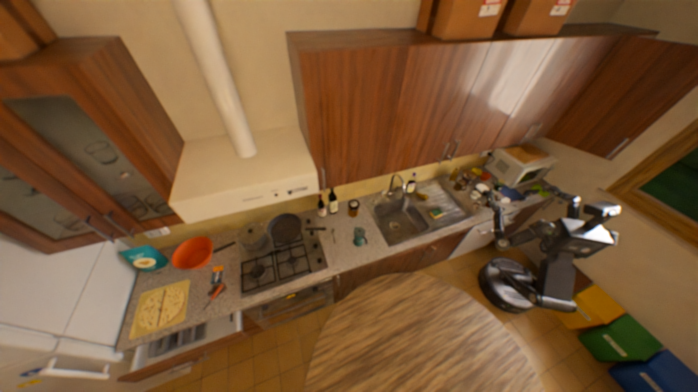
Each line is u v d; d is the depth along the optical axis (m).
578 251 1.596
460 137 1.407
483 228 2.099
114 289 1.258
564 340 2.055
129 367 1.280
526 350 1.987
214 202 0.914
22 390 1.034
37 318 0.886
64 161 0.727
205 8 0.677
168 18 0.817
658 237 1.650
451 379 1.264
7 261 0.838
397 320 1.464
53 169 0.732
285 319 1.762
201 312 1.303
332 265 1.541
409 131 1.206
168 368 1.233
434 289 1.616
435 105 1.144
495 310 2.211
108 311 1.191
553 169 2.194
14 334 0.809
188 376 1.765
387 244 1.672
